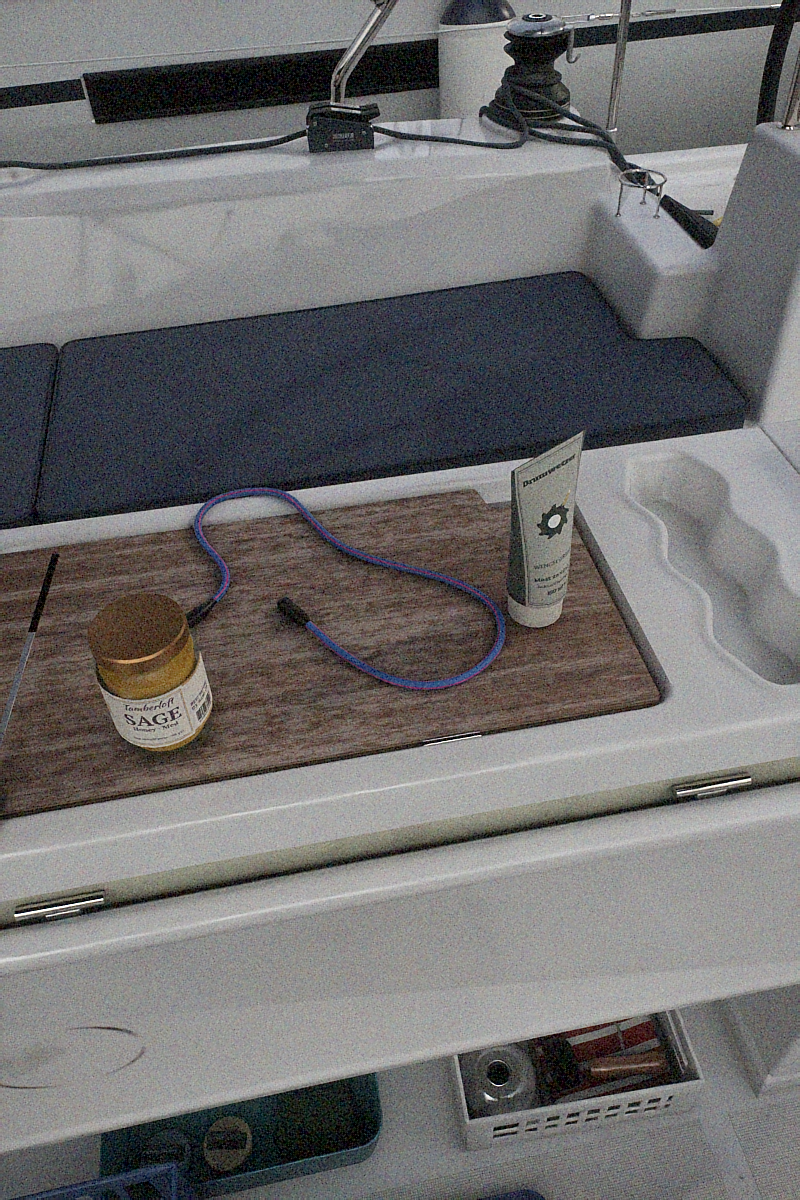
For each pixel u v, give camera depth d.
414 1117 1.235
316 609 0.802
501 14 2.434
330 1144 1.186
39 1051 0.748
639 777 0.701
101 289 1.767
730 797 0.719
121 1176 1.003
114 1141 1.176
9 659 0.770
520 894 0.724
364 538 0.868
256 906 0.665
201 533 0.870
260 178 1.758
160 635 0.634
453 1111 1.239
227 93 2.566
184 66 2.475
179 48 2.450
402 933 0.731
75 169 1.791
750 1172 1.182
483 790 0.682
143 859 0.656
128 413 1.578
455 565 0.838
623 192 1.895
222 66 2.497
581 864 0.709
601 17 2.194
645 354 1.666
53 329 1.778
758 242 1.540
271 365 1.678
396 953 0.753
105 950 0.655
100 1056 0.776
